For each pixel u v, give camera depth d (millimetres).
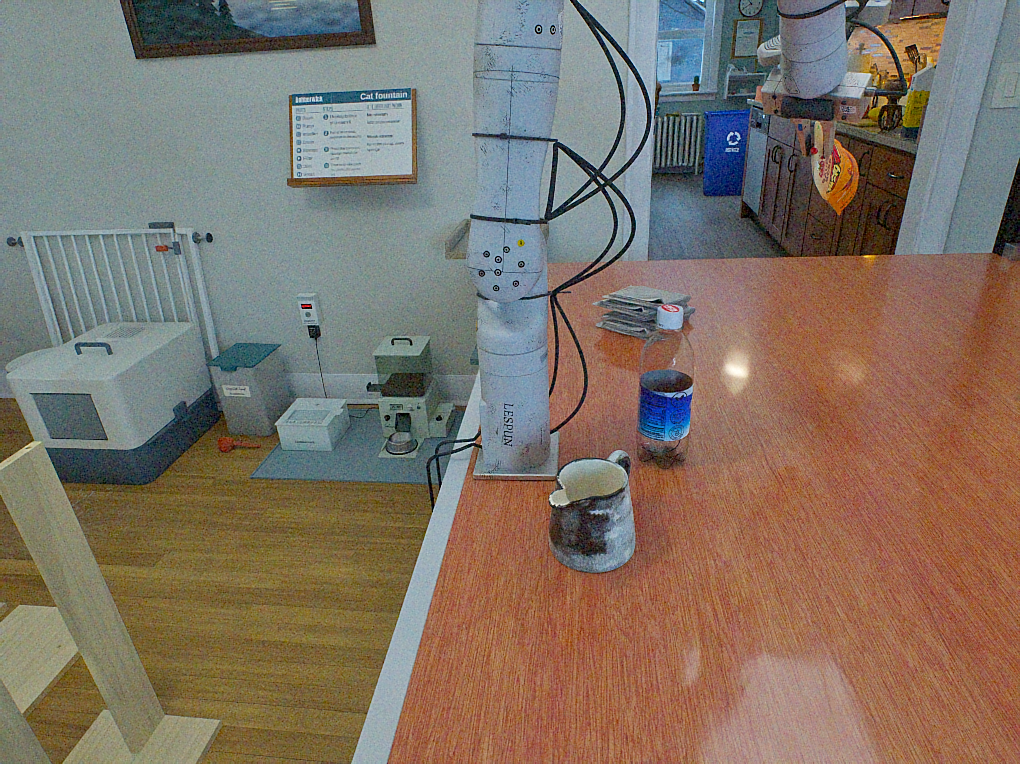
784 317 1339
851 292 1454
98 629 1206
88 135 2351
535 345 797
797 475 840
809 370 1112
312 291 2520
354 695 1436
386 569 1795
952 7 1932
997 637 598
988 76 1917
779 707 545
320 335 2588
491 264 727
